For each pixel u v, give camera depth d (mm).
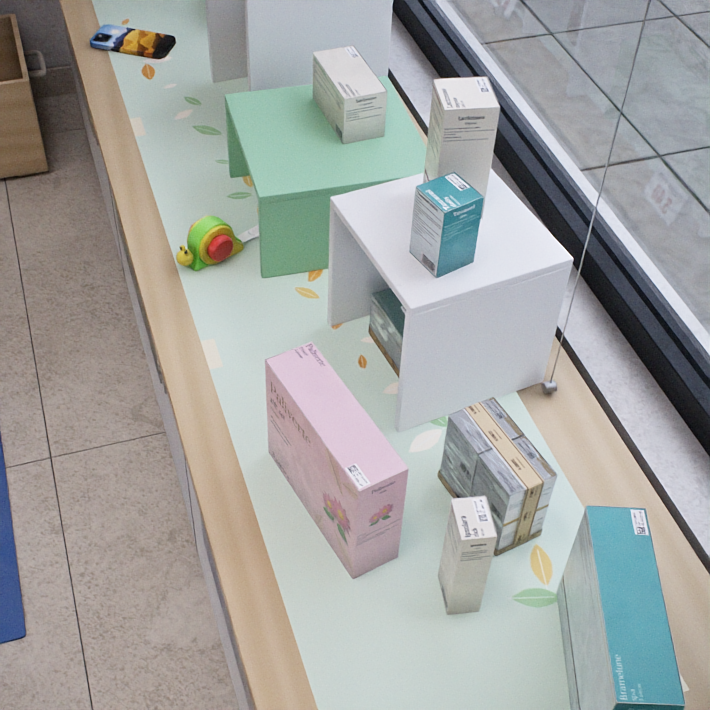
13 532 1720
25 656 1569
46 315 2076
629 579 987
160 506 1767
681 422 1348
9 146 2306
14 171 2355
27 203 2318
